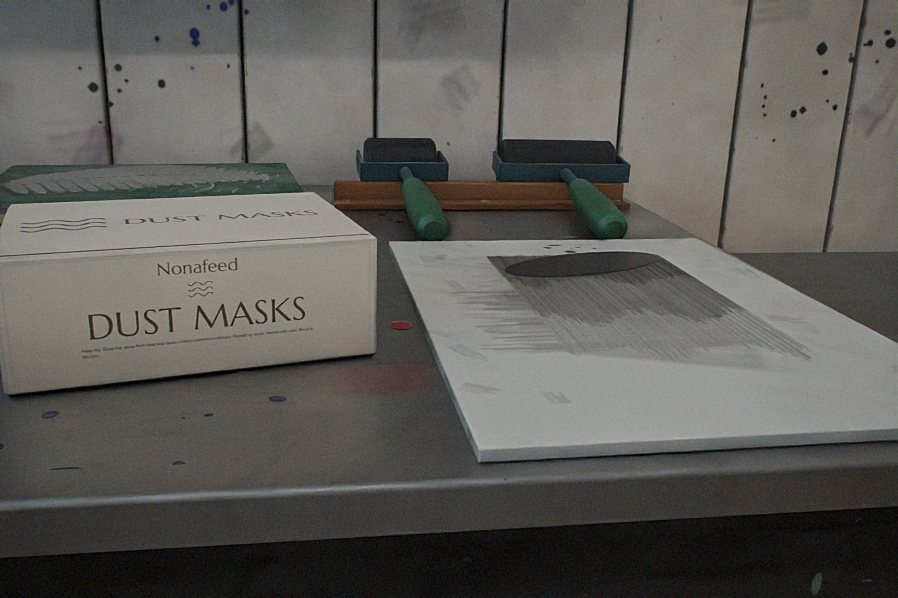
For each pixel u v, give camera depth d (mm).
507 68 812
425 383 356
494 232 633
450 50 799
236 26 766
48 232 356
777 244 909
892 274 689
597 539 319
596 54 821
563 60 818
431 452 298
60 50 750
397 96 805
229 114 787
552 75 820
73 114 767
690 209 883
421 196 611
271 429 311
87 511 263
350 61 789
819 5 839
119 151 782
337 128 805
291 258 356
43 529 262
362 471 284
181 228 370
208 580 300
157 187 566
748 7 837
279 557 301
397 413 328
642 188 868
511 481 283
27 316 323
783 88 858
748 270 526
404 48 793
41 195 528
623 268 518
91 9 744
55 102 762
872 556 341
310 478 278
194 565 297
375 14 791
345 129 807
